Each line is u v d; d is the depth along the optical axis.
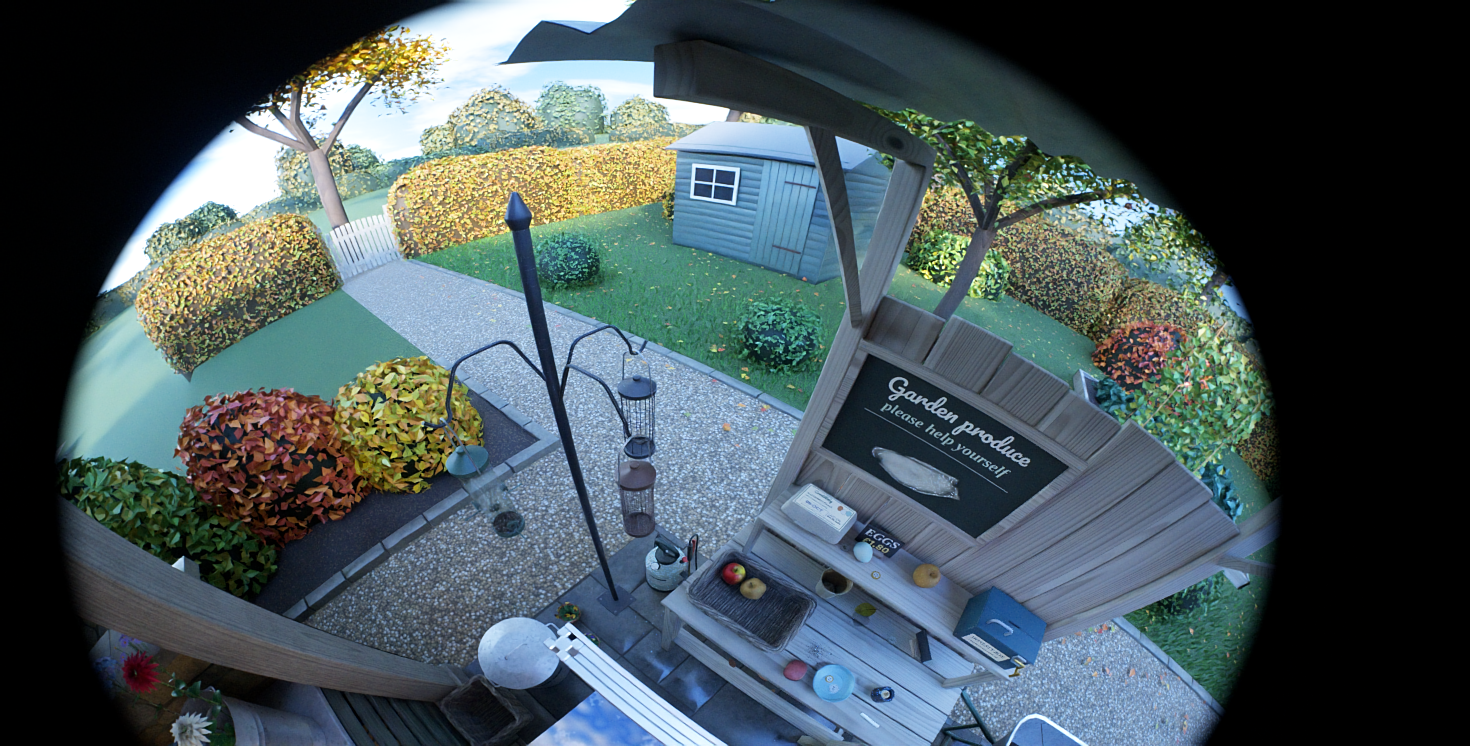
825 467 0.865
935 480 0.666
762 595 1.039
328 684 0.766
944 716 0.796
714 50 0.092
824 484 0.904
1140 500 0.376
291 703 0.693
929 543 0.783
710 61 0.097
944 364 0.518
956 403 0.541
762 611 1.009
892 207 0.386
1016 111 0.126
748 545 1.049
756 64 0.108
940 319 0.475
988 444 0.541
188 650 0.388
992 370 0.466
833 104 0.160
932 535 0.763
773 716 1.516
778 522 0.895
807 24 0.059
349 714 0.789
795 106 0.147
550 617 1.797
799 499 0.853
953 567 0.771
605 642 1.734
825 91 0.146
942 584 0.790
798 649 0.944
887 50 0.070
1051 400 0.422
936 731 0.771
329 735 0.662
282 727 0.534
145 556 0.338
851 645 0.947
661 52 0.097
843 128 0.186
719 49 0.093
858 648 0.941
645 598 1.886
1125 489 0.391
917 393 0.582
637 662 1.676
